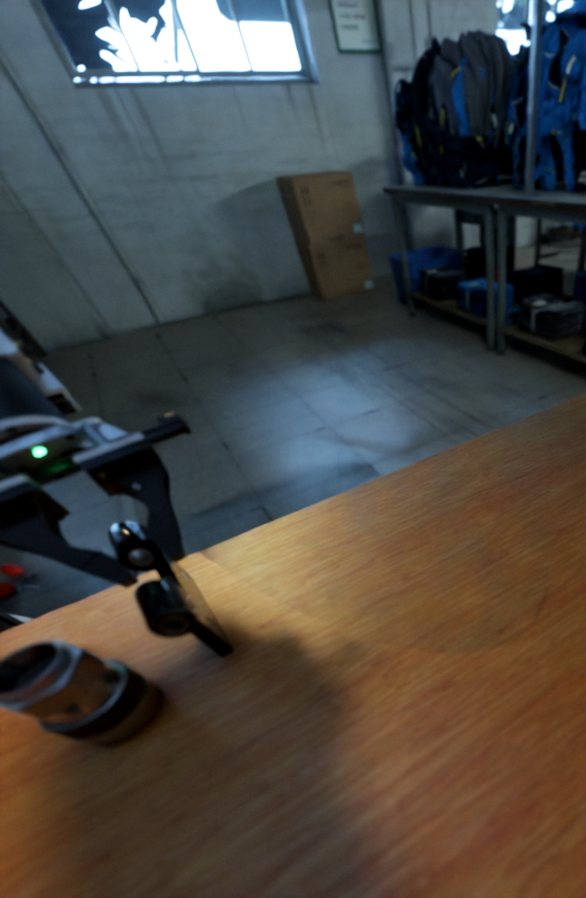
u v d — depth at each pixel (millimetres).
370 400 2267
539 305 2324
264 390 2430
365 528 350
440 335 2934
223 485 1768
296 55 3047
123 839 200
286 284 3775
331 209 3318
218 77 2907
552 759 215
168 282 3315
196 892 184
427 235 4102
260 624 285
